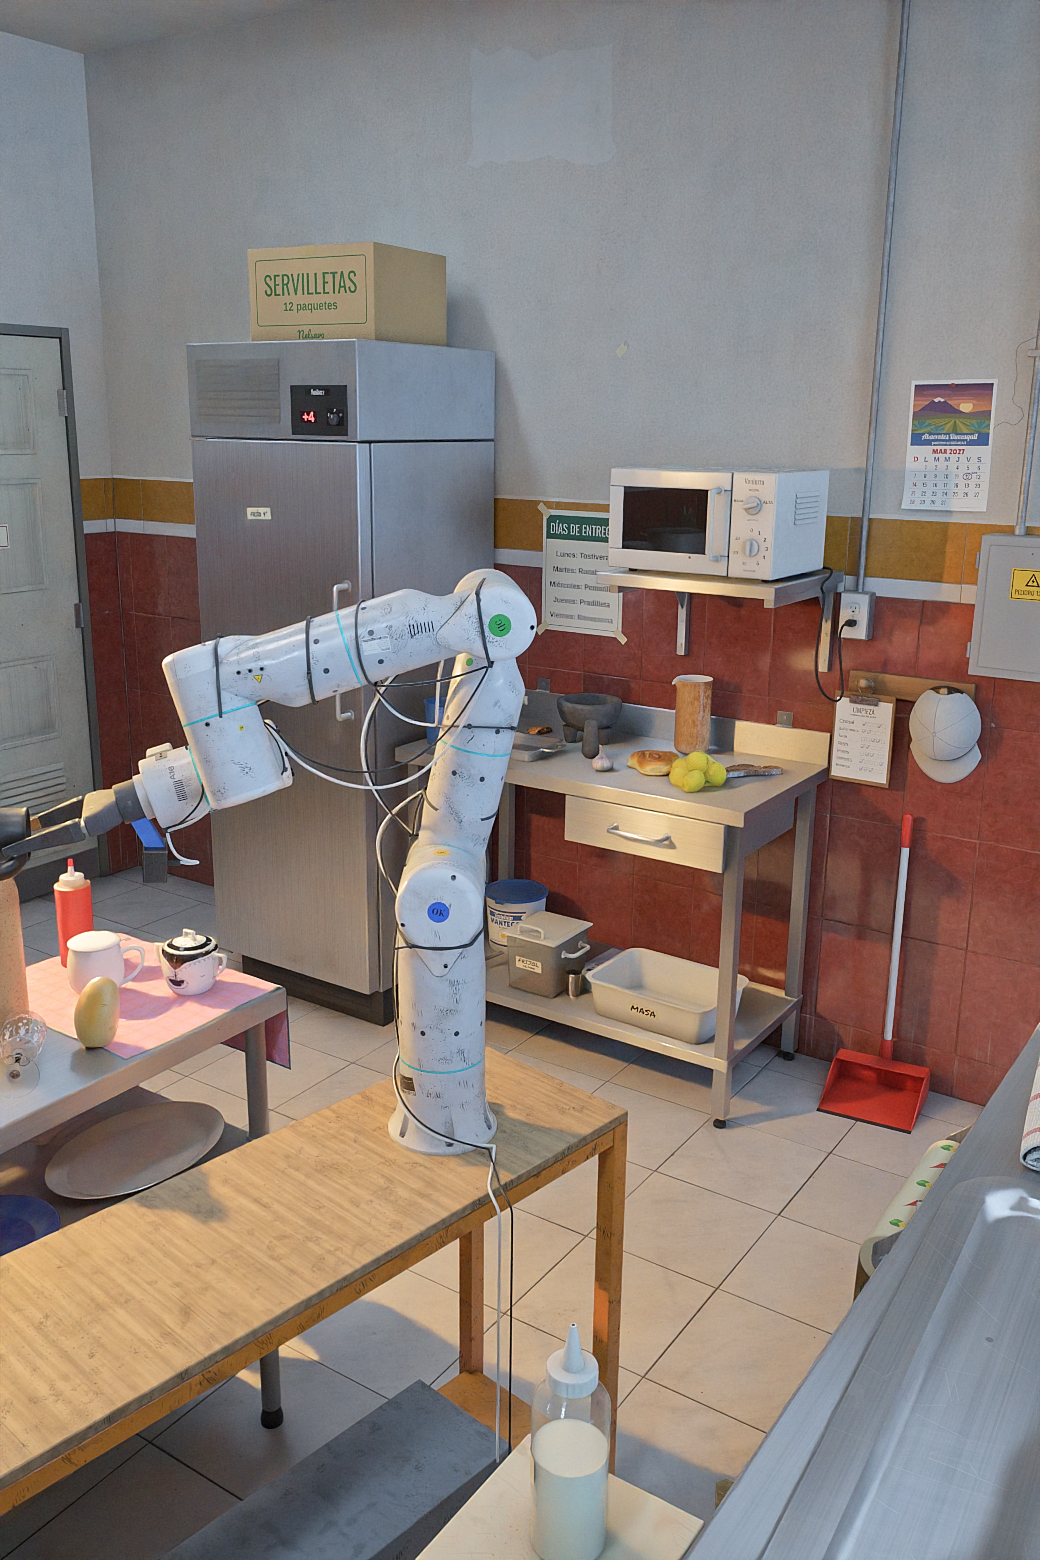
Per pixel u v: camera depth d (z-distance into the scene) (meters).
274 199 4.279
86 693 5.049
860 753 3.502
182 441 4.746
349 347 3.408
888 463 3.360
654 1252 2.928
